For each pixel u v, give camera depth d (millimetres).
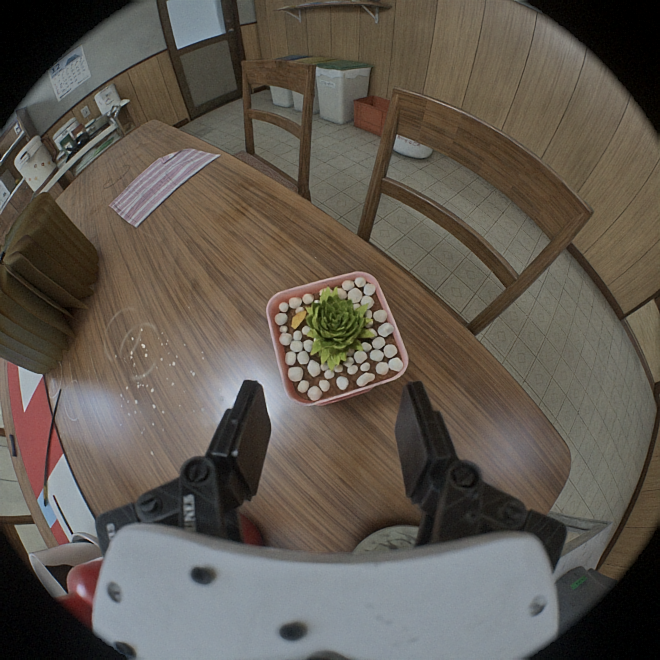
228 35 1233
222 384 240
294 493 203
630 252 731
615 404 840
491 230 1248
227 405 232
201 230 311
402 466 93
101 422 220
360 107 1444
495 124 1052
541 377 945
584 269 1176
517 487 192
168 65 1140
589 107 386
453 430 220
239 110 1916
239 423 80
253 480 83
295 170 1420
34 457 179
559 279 1140
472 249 463
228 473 70
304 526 191
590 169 702
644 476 508
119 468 202
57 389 230
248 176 350
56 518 146
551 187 248
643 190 392
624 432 757
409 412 90
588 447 783
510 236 1239
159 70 1124
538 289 1112
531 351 992
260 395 100
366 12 759
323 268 283
